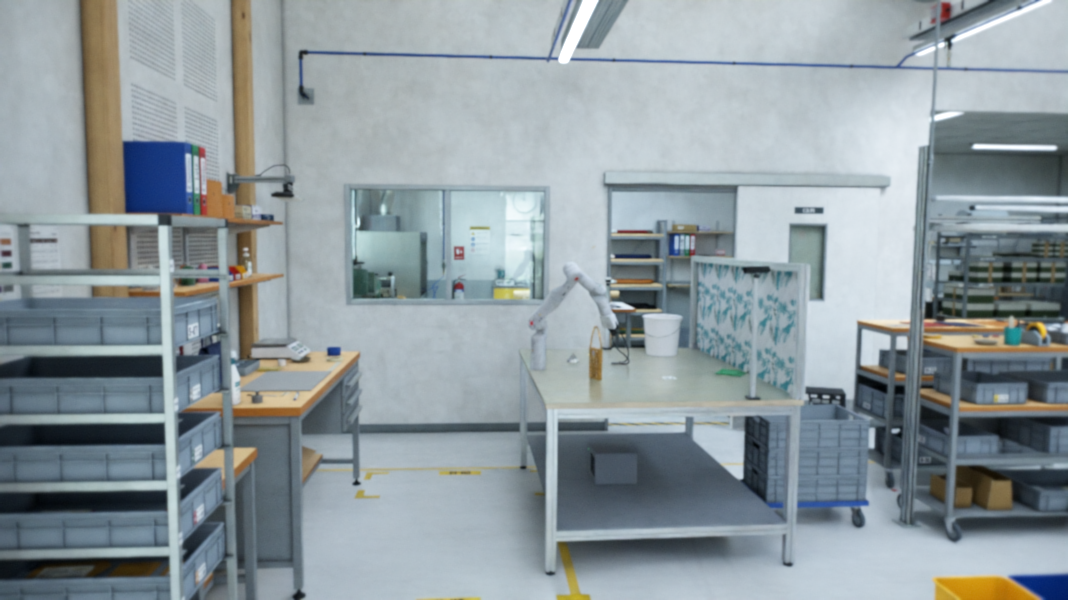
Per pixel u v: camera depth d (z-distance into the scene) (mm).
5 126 2452
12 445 2243
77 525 2018
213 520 3294
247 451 3115
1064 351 3991
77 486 1994
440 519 4283
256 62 5173
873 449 5303
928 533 4134
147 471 2020
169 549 2026
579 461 4649
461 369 6159
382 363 6108
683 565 3705
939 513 4439
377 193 10396
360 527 4156
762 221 6180
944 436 4069
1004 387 4024
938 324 4967
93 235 2980
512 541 3981
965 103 6280
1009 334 4016
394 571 3613
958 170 10979
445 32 5922
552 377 4150
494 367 6178
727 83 6120
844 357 6331
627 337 7988
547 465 3532
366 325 6072
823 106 6194
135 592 2038
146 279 1961
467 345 6146
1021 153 10945
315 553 3811
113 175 2984
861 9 6149
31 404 1983
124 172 3178
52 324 1962
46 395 1984
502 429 6225
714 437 6104
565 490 4112
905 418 4254
